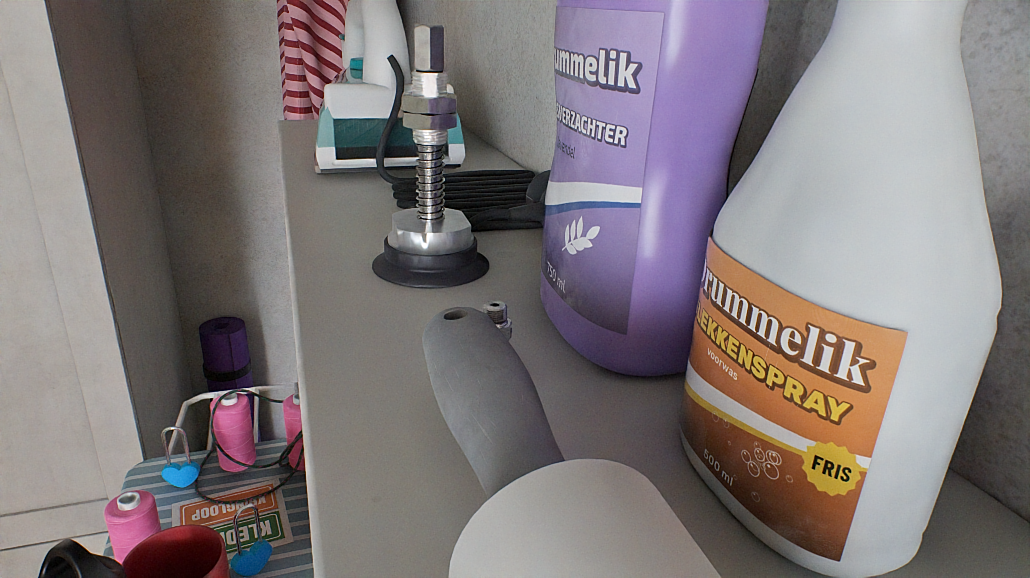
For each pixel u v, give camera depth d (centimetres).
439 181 36.0
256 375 190.4
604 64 24.0
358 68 61.2
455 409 19.7
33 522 122.4
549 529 12.7
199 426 191.0
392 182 53.0
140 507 63.0
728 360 19.4
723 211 20.0
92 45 116.0
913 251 14.9
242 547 71.1
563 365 28.4
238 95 161.5
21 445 117.1
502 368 20.7
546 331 31.2
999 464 21.8
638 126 23.8
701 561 12.6
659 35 22.2
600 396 26.3
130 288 126.3
